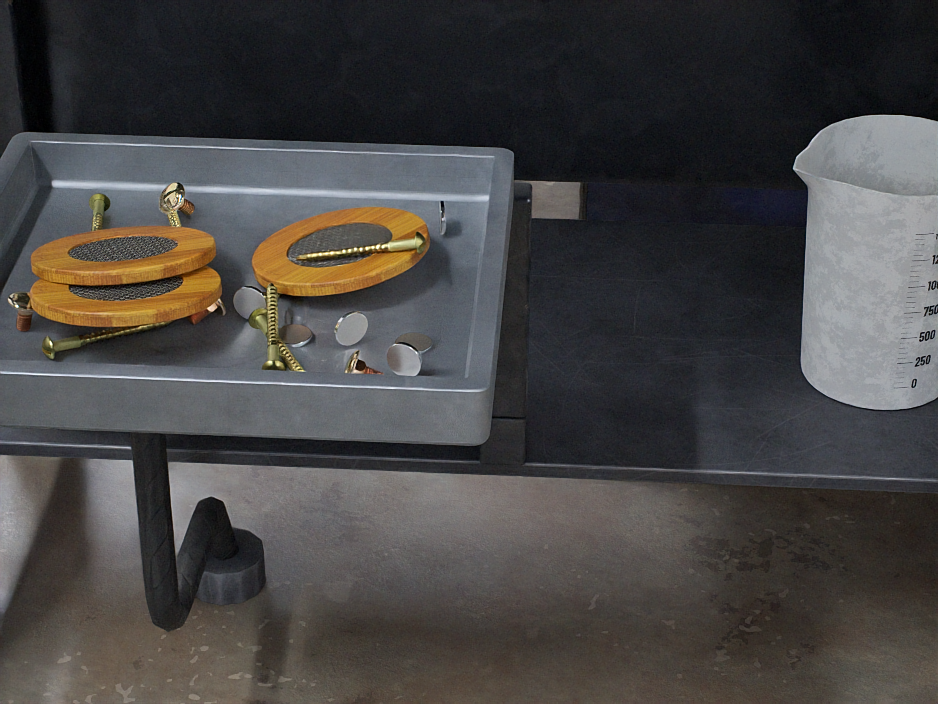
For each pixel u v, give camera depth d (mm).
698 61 1670
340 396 1057
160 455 1321
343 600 1627
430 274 1204
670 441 1435
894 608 1623
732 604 1626
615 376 1503
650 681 1550
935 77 1665
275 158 1275
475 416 1058
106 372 1062
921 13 1638
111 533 1697
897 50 1655
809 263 1454
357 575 1653
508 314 1347
